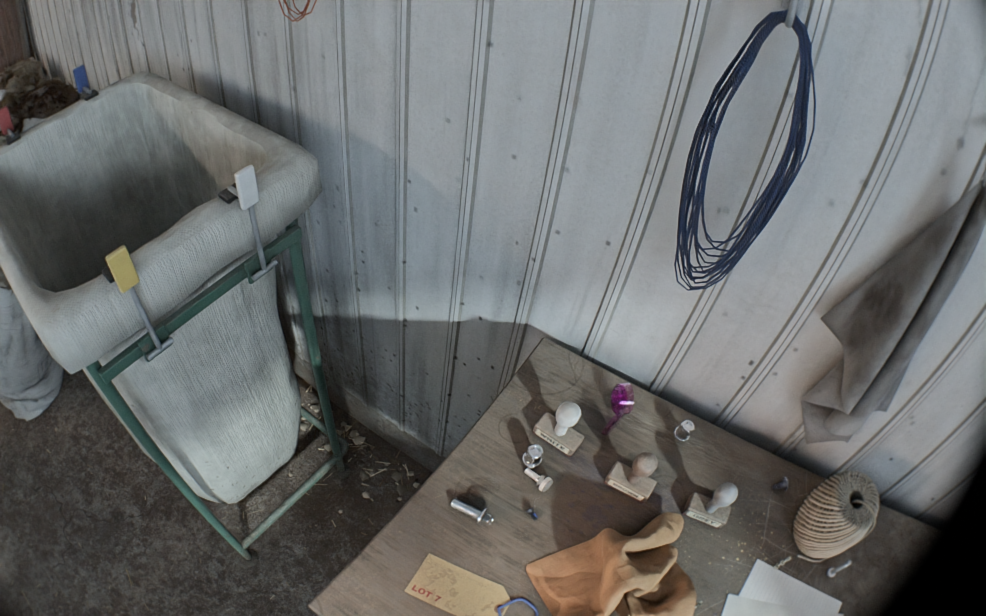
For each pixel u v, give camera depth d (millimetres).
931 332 413
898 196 398
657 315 682
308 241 1133
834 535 425
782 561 461
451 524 563
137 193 1092
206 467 932
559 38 578
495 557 530
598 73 571
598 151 622
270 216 739
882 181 402
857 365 445
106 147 984
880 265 440
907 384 456
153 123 1017
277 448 1093
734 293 589
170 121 969
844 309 475
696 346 663
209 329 803
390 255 984
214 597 1048
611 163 619
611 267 693
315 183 804
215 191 972
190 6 993
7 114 805
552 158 663
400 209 893
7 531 1025
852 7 354
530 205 729
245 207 668
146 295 601
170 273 623
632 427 664
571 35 563
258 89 982
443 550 537
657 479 600
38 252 886
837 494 451
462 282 893
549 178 681
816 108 428
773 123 467
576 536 547
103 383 600
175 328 666
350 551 1203
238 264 803
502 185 741
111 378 593
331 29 787
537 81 626
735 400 653
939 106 327
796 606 417
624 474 588
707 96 503
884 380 420
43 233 913
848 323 476
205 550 1152
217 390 862
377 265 1026
